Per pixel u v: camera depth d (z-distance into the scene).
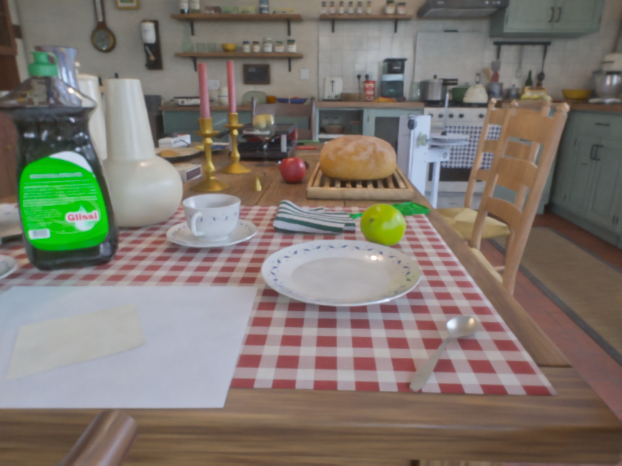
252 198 0.962
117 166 0.701
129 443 0.225
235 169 1.257
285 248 0.591
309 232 0.716
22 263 0.590
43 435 0.322
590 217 3.091
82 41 3.842
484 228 1.752
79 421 0.317
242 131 1.443
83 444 0.210
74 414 0.317
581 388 0.347
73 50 0.750
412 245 0.668
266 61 3.845
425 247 0.660
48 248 0.553
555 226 3.309
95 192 0.552
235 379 0.354
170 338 0.411
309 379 0.354
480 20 3.688
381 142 1.012
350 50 3.787
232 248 0.651
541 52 3.743
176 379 0.353
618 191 2.793
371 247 0.604
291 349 0.396
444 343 0.386
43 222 0.543
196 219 0.627
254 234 0.662
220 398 0.332
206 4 3.717
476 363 0.377
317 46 3.793
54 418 0.317
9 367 0.366
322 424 0.312
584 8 3.345
